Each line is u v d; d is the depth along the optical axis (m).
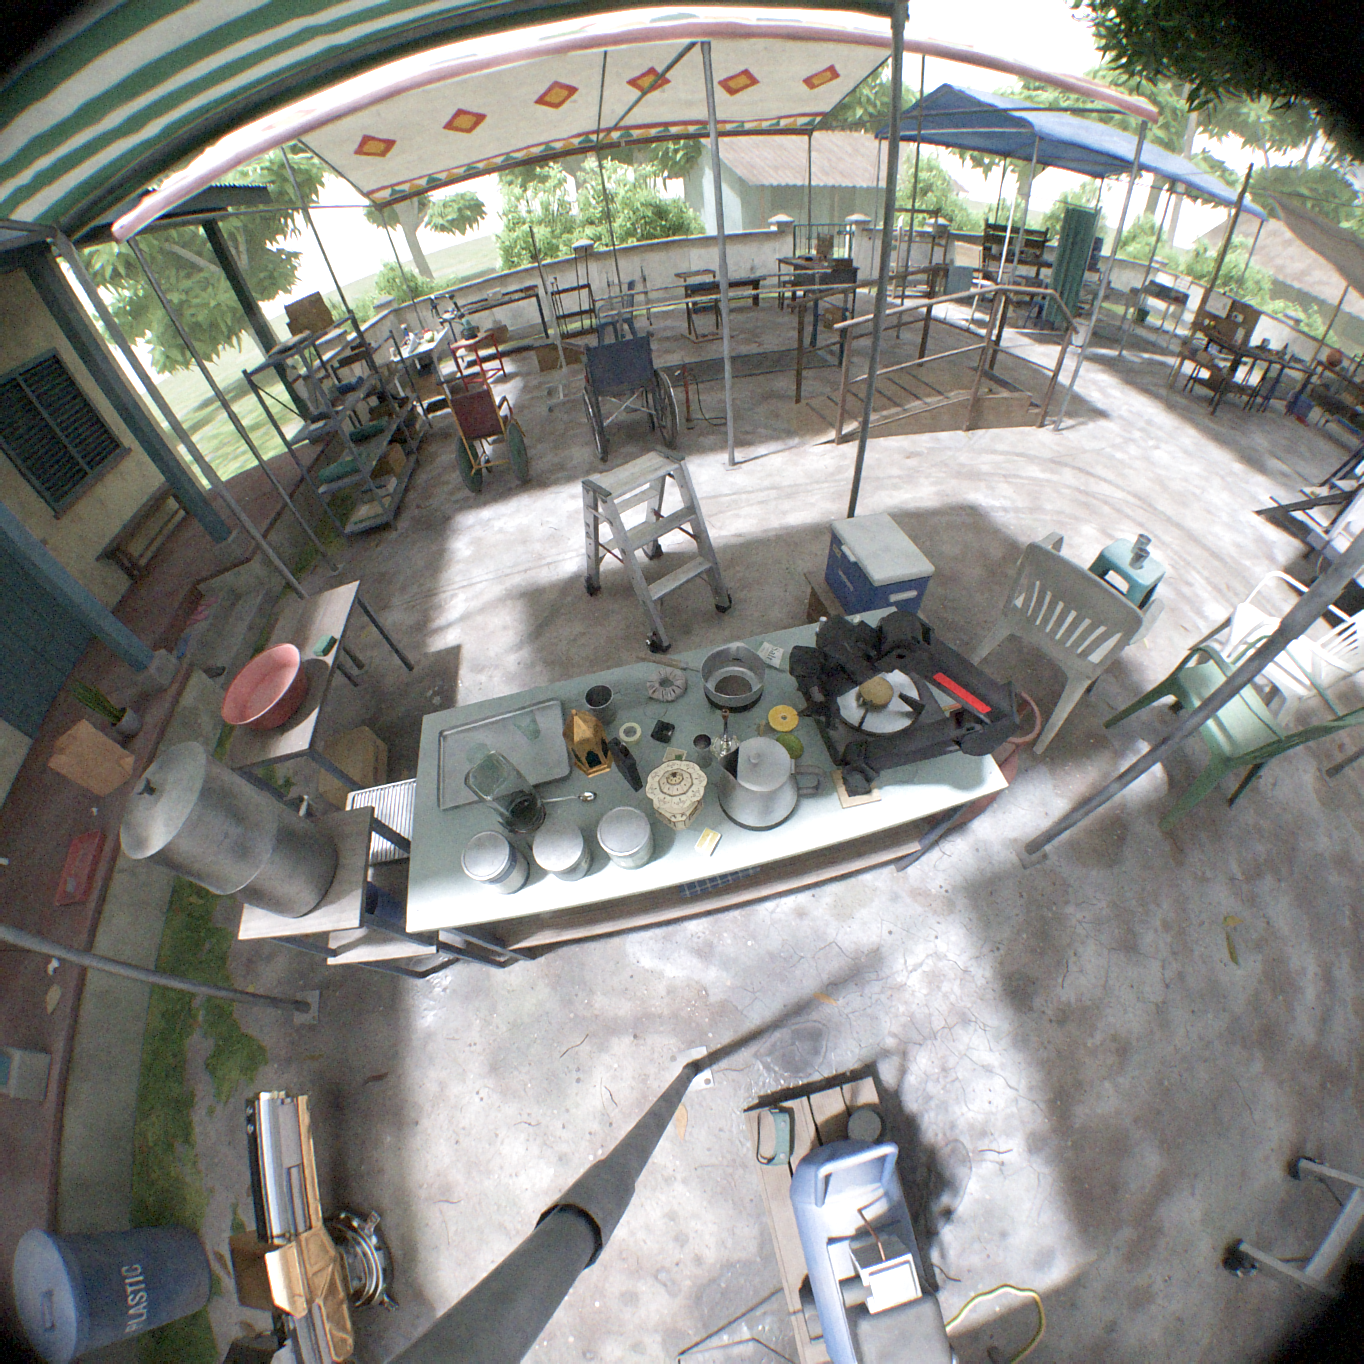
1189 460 3.040
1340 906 1.051
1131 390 3.997
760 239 6.380
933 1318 0.480
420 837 1.118
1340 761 1.290
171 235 7.834
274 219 8.996
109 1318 0.481
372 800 1.490
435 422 4.970
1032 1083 1.126
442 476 3.985
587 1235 0.236
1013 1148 1.028
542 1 0.680
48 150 0.396
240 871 0.749
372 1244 1.006
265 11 0.397
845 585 1.911
